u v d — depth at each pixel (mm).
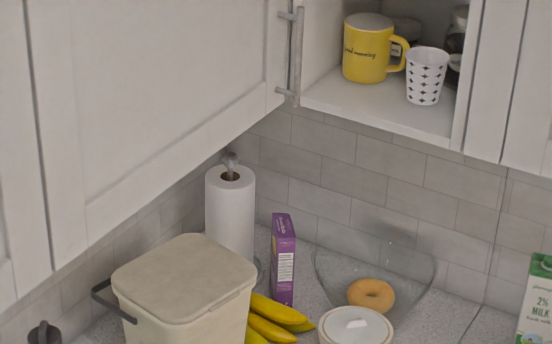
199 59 1293
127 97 1171
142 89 1194
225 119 1389
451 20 1523
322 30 1539
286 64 1517
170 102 1260
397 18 1684
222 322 1637
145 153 1243
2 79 957
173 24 1213
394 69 1561
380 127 1474
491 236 1834
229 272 1653
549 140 1333
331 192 1994
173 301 1578
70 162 1095
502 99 1342
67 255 1142
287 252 1804
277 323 1813
